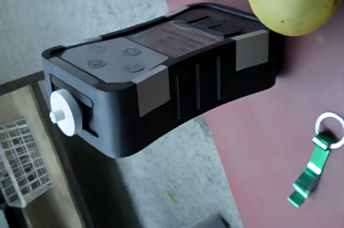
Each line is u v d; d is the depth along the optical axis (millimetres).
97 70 304
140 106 290
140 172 1765
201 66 317
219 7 392
